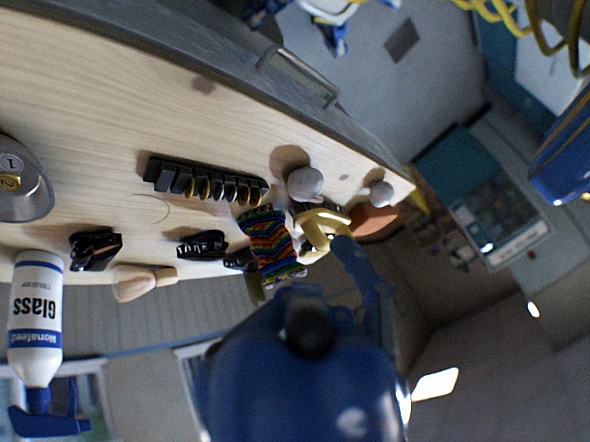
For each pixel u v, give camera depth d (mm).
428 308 4707
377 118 1679
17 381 740
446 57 1369
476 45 1319
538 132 1693
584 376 737
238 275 2512
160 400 1275
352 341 74
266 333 78
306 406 56
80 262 225
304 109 262
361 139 395
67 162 153
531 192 1728
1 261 191
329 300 3167
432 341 3937
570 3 132
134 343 1440
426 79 1498
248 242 421
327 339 73
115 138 159
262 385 60
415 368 3135
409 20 1051
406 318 4142
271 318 117
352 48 1109
